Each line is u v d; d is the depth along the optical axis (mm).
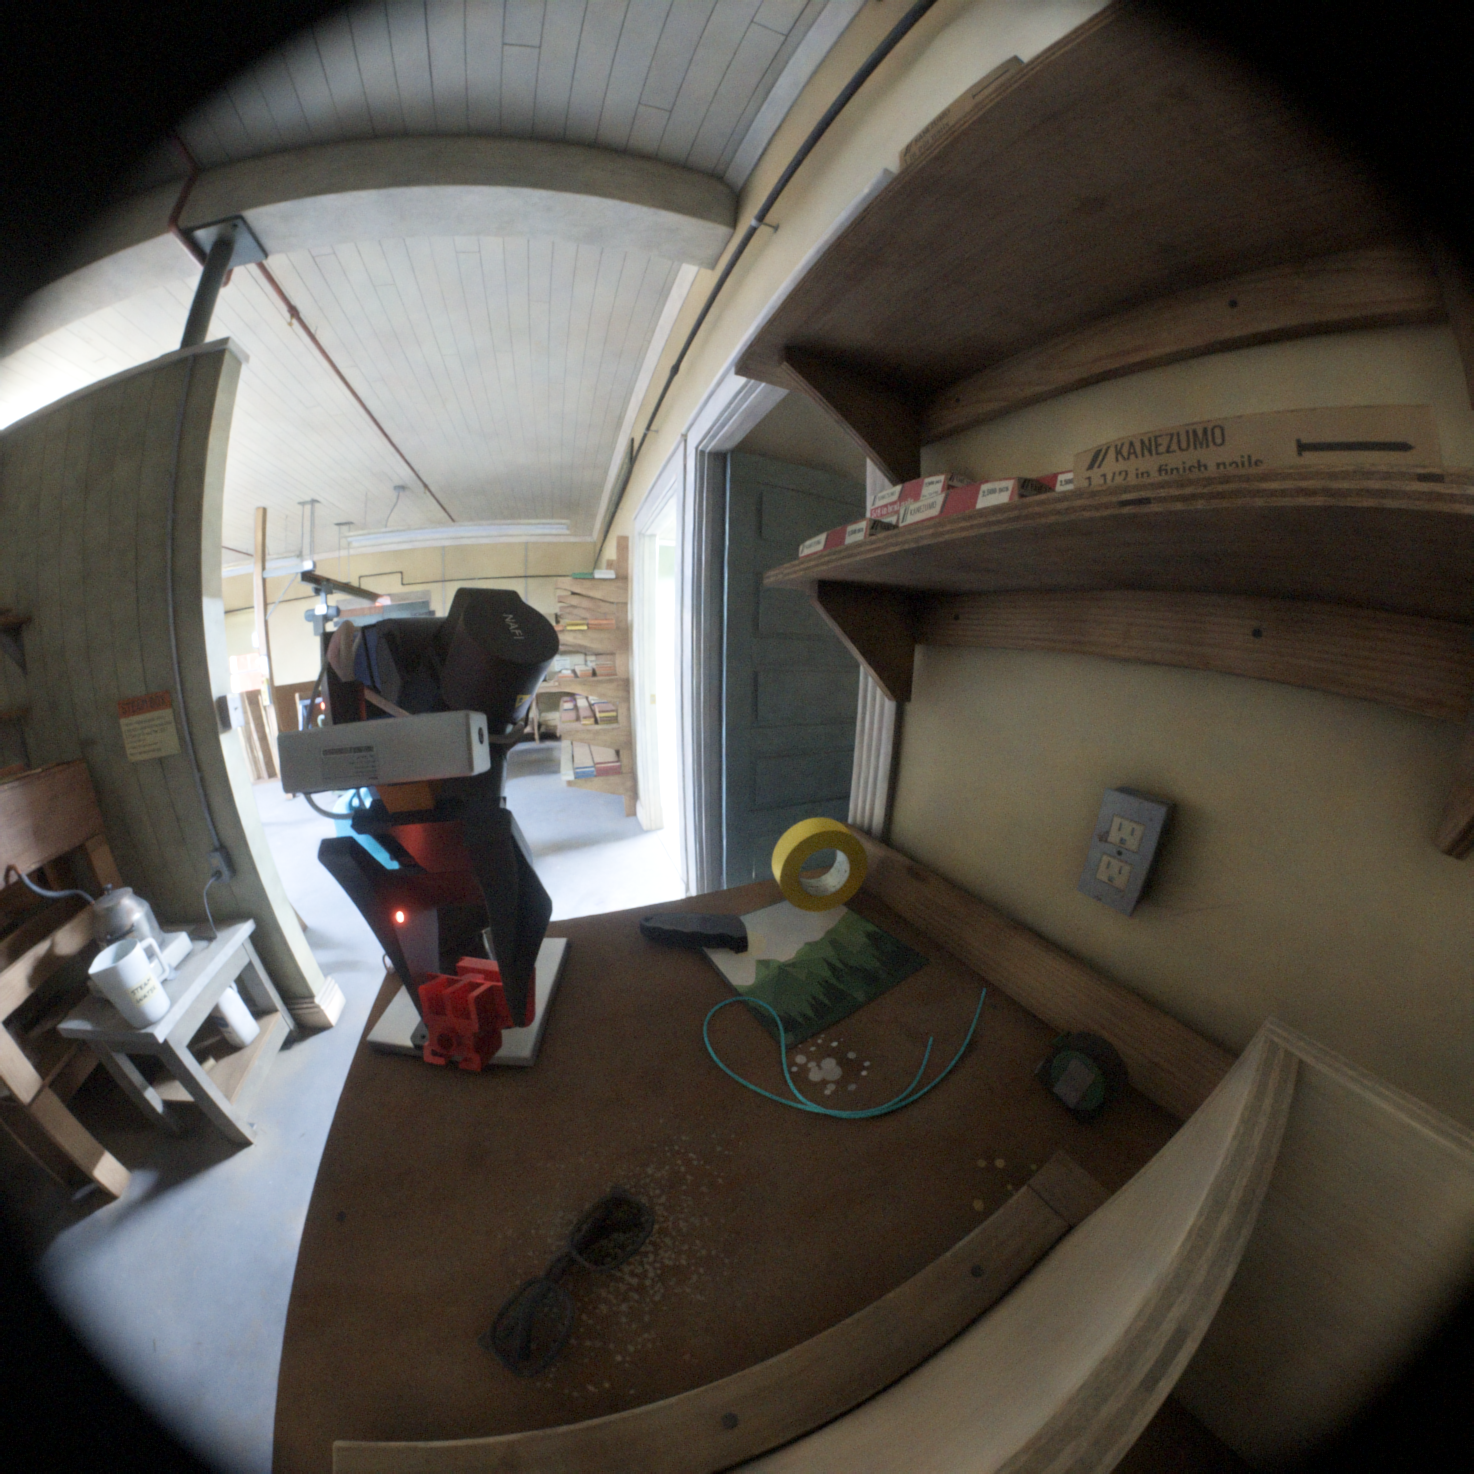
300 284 584
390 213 422
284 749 111
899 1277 171
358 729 122
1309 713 178
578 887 2226
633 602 2769
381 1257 132
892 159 303
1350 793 152
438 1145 230
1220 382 162
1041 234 148
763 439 1473
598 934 543
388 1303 105
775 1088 334
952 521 256
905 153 133
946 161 109
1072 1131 253
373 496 2959
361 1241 135
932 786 589
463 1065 158
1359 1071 53
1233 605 211
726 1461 59
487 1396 76
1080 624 343
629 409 2435
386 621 220
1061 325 243
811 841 573
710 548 1450
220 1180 383
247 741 3424
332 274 630
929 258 207
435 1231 165
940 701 557
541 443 2790
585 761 3126
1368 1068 107
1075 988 349
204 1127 476
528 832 2883
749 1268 183
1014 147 83
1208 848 264
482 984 186
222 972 668
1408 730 108
